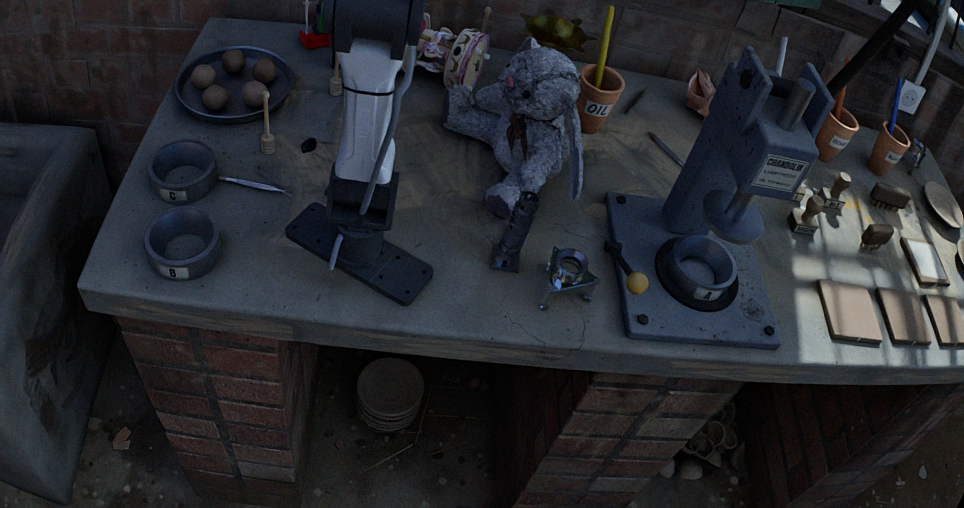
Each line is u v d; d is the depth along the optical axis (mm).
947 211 1226
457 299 883
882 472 1377
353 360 1755
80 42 1277
